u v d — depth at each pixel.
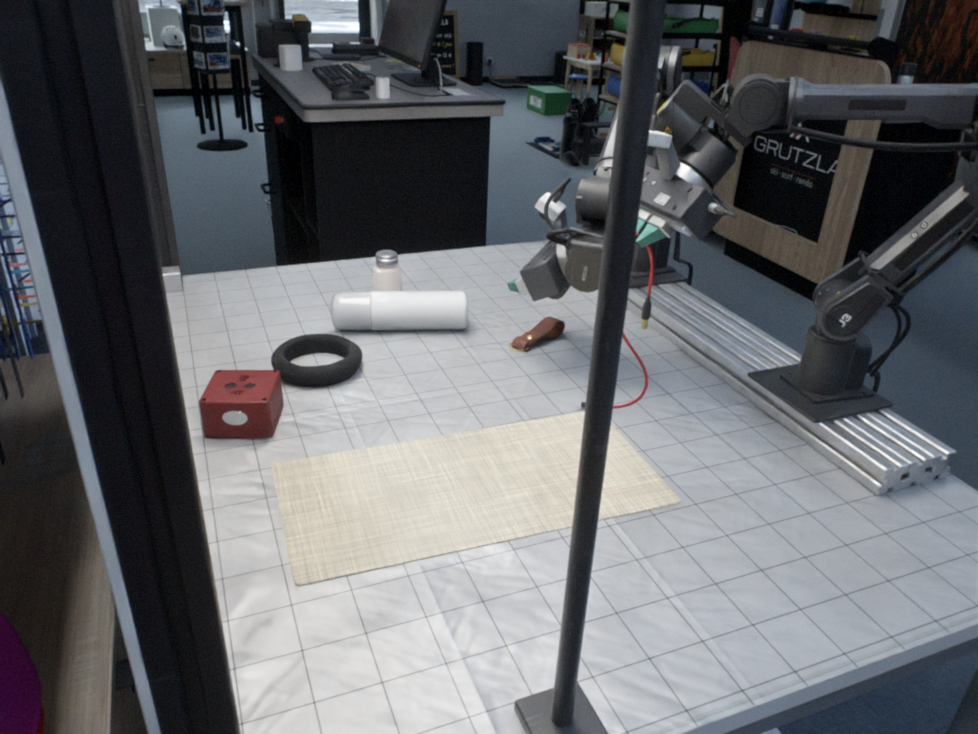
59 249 0.298
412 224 2.490
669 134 0.964
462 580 0.787
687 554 0.835
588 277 1.061
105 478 0.347
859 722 1.602
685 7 9.944
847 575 0.816
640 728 0.643
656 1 0.378
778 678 0.693
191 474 0.363
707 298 1.377
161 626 0.395
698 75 9.897
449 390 1.130
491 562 0.812
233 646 0.701
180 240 4.047
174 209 4.516
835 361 1.031
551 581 0.791
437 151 2.412
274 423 1.007
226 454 0.966
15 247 2.123
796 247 3.575
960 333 3.380
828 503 0.925
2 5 0.258
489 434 1.027
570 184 5.377
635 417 1.083
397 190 2.420
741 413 1.104
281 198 3.067
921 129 3.287
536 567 0.808
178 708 0.424
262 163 5.561
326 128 2.254
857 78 3.130
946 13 4.304
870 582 0.808
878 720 1.608
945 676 1.717
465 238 2.584
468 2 9.117
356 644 0.709
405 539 0.836
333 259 2.442
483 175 2.507
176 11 7.750
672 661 0.706
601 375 0.476
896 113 0.890
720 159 0.959
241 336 1.260
